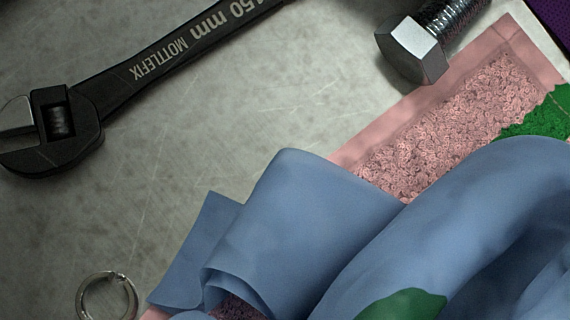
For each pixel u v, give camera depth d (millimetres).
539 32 675
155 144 670
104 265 665
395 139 666
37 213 667
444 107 667
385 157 665
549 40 674
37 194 668
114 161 669
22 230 666
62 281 664
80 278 664
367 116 671
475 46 670
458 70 669
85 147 659
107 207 667
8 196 668
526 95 668
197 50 667
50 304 663
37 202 667
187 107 671
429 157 665
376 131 666
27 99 661
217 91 672
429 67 649
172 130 670
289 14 676
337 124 671
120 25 675
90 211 667
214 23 668
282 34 675
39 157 658
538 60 669
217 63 673
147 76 665
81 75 673
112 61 674
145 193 668
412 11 676
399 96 672
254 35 675
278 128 670
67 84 673
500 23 671
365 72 673
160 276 664
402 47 645
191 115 671
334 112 671
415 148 666
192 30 667
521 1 676
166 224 666
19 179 668
